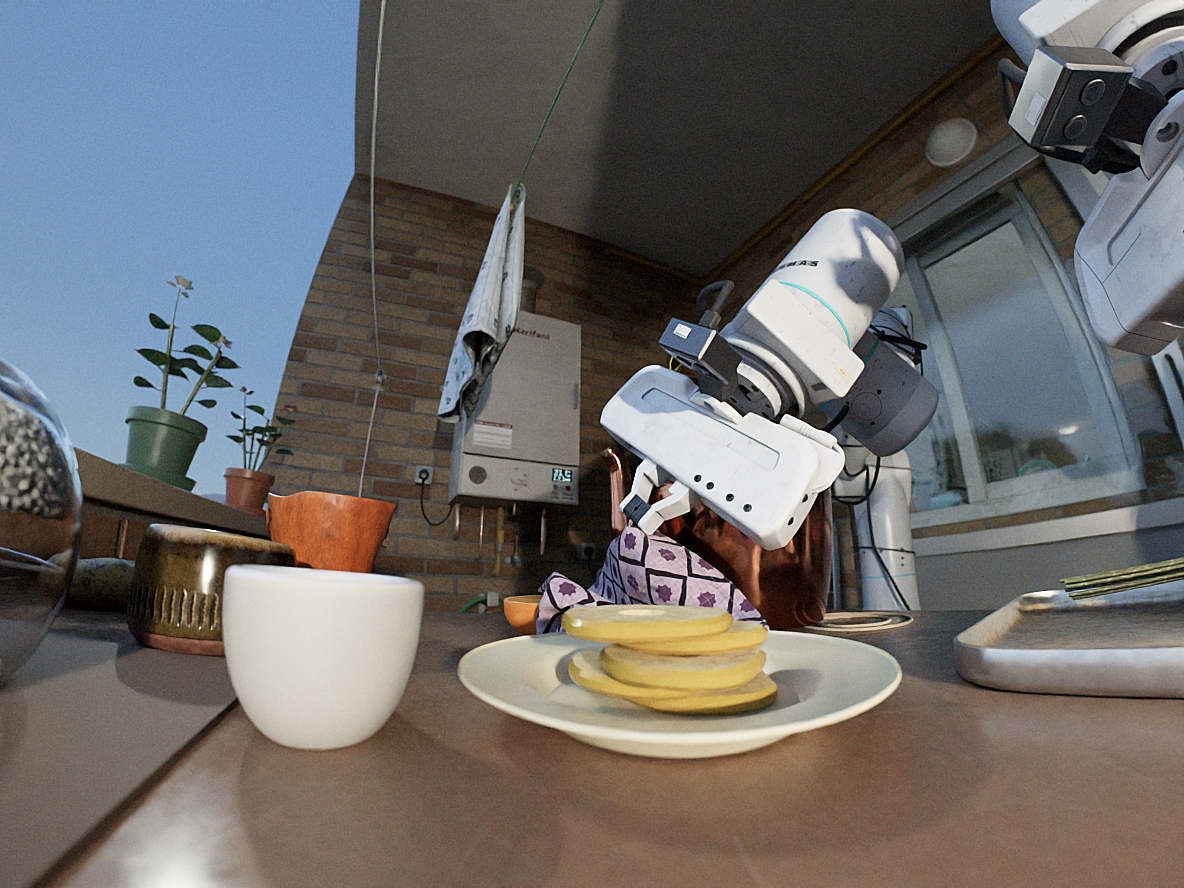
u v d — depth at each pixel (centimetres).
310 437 138.6
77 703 7.1
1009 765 6.7
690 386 34.2
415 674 18.8
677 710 13.0
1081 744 6.4
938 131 111.6
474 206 196.8
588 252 219.6
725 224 210.2
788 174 173.9
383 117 146.6
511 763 10.3
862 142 149.4
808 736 11.2
